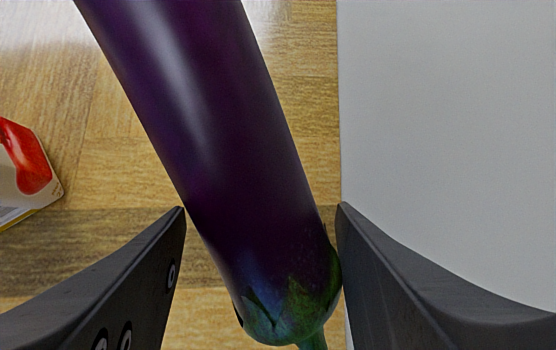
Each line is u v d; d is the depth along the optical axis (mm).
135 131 259
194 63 121
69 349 66
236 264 123
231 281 126
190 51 120
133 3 118
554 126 280
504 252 251
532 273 248
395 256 97
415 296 80
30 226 238
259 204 122
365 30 295
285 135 133
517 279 247
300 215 128
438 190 260
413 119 275
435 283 84
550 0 313
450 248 249
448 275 88
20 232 237
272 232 123
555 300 245
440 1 307
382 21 298
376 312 101
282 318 122
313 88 276
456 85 285
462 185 262
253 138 123
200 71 121
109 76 269
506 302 74
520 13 308
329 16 295
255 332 125
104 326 79
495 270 247
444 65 289
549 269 250
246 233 121
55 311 73
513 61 294
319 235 132
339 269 135
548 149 274
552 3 312
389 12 301
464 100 282
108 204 244
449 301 74
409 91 281
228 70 123
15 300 226
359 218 124
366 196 256
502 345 54
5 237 235
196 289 232
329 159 261
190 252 238
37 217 240
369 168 262
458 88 284
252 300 124
